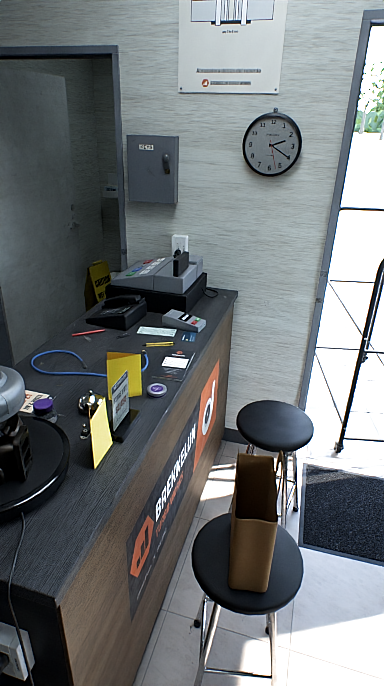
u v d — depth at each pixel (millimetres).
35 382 1453
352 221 9165
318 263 2130
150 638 1694
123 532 1157
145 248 2355
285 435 1840
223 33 1832
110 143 4068
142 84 2011
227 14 1800
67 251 3566
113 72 2013
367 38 1700
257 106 1917
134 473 1129
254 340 2405
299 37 1769
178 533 1835
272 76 1848
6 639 926
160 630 1723
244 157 1990
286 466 1894
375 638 1716
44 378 1476
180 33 1877
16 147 2830
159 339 1761
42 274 3306
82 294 3896
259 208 2098
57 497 1016
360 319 4538
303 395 2450
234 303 2345
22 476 982
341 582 1922
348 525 2190
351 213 9996
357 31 1709
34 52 2075
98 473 1088
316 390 3304
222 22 1817
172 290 1942
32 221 3098
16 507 933
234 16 1796
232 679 1577
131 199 2195
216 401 2243
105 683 1204
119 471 1096
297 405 2503
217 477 2469
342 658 1648
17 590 829
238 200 2110
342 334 4201
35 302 3282
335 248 7123
